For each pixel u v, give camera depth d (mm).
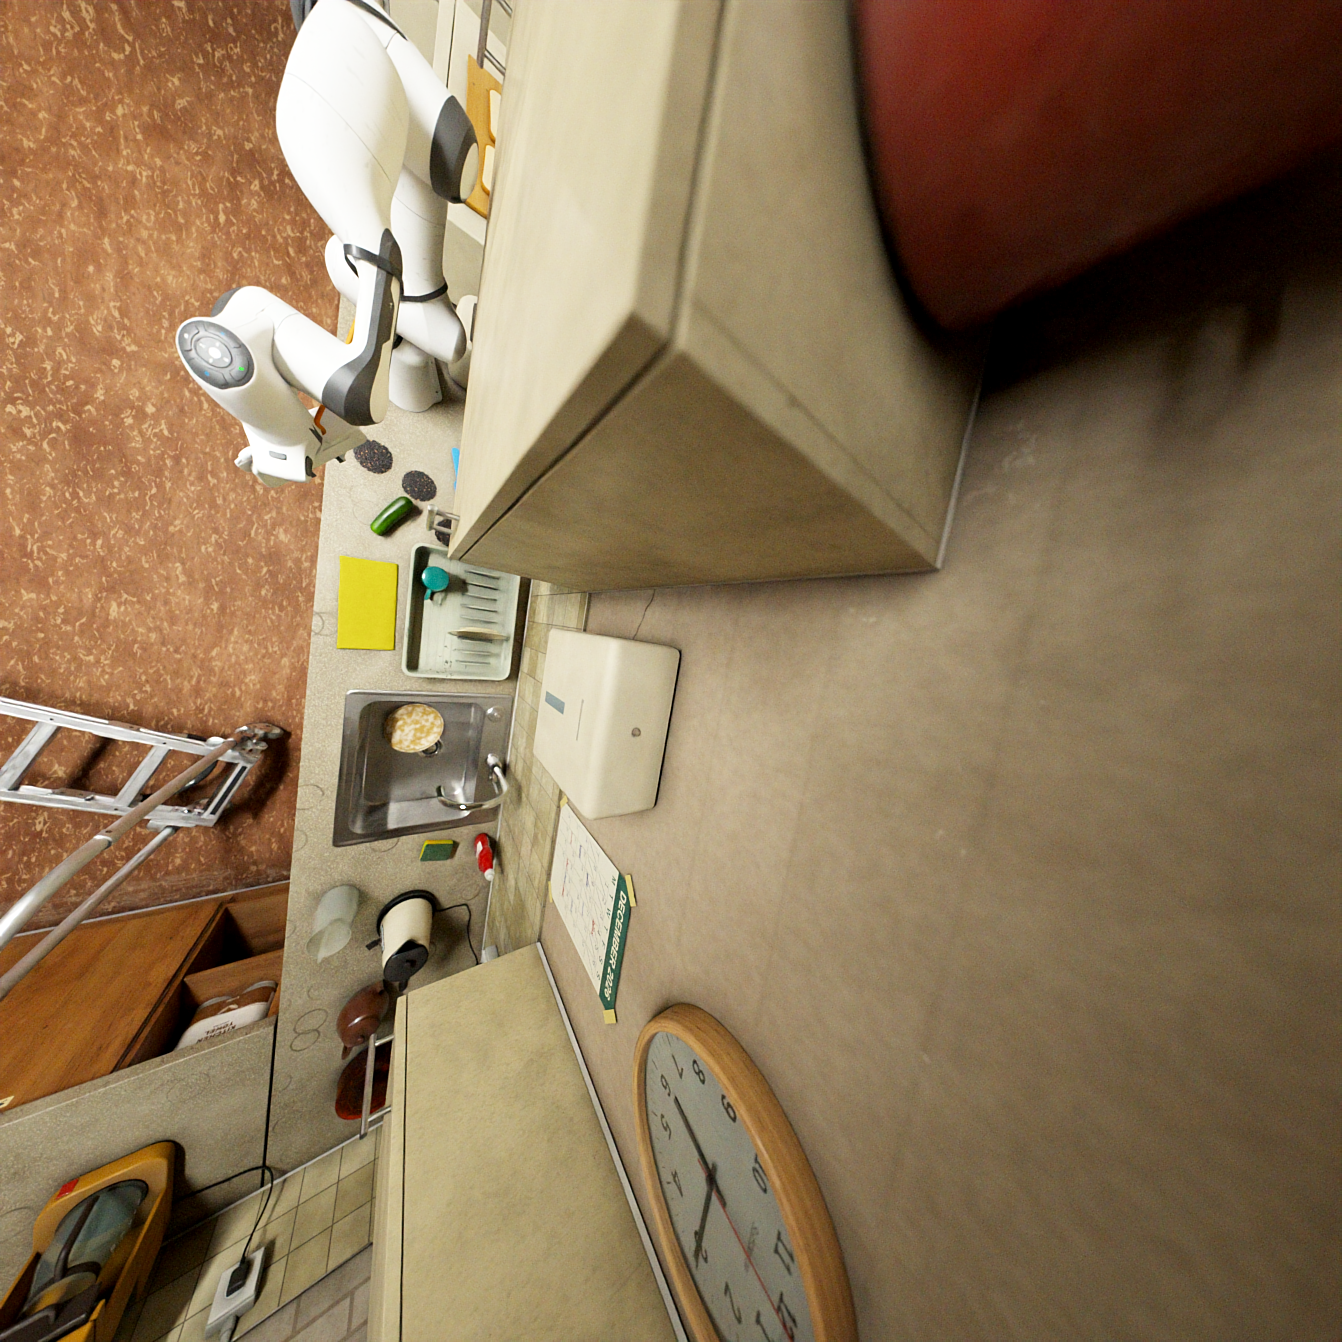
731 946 440
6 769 1093
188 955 1290
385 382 533
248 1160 1096
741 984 423
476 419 465
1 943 628
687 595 572
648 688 535
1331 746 167
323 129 401
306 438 552
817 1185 332
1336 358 174
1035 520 254
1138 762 210
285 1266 1005
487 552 550
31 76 1079
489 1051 695
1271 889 175
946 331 213
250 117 1322
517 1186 535
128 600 1333
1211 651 194
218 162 1297
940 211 153
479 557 610
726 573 431
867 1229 299
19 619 1209
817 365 160
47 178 1118
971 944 262
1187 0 101
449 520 1134
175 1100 978
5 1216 839
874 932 314
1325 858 166
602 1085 648
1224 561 193
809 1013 354
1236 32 103
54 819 1314
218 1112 1036
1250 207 196
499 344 343
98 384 1226
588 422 169
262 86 1327
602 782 512
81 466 1232
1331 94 110
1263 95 111
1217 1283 178
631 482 223
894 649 321
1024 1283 228
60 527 1227
